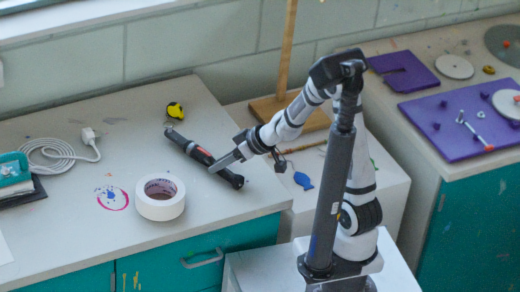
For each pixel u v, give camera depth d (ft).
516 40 10.563
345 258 7.773
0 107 9.005
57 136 8.895
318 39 10.040
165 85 9.433
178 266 8.606
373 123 9.972
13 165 8.328
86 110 9.145
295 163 9.307
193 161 8.756
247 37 9.647
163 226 8.231
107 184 8.521
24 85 8.951
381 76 9.935
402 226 10.040
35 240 8.069
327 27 9.976
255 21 9.547
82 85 9.229
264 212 8.477
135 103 9.239
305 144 9.490
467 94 9.740
